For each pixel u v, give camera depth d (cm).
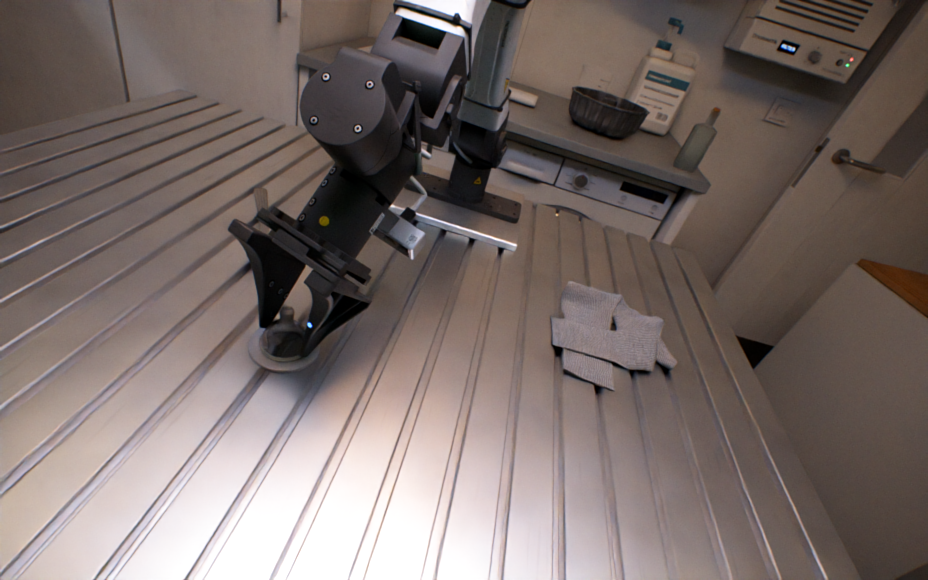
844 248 177.1
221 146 73.0
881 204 165.8
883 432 132.2
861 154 157.2
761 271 187.2
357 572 30.5
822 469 147.3
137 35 144.3
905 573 120.8
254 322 44.5
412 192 74.0
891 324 135.6
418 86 32.9
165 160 66.0
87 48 150.0
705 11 160.0
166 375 37.4
